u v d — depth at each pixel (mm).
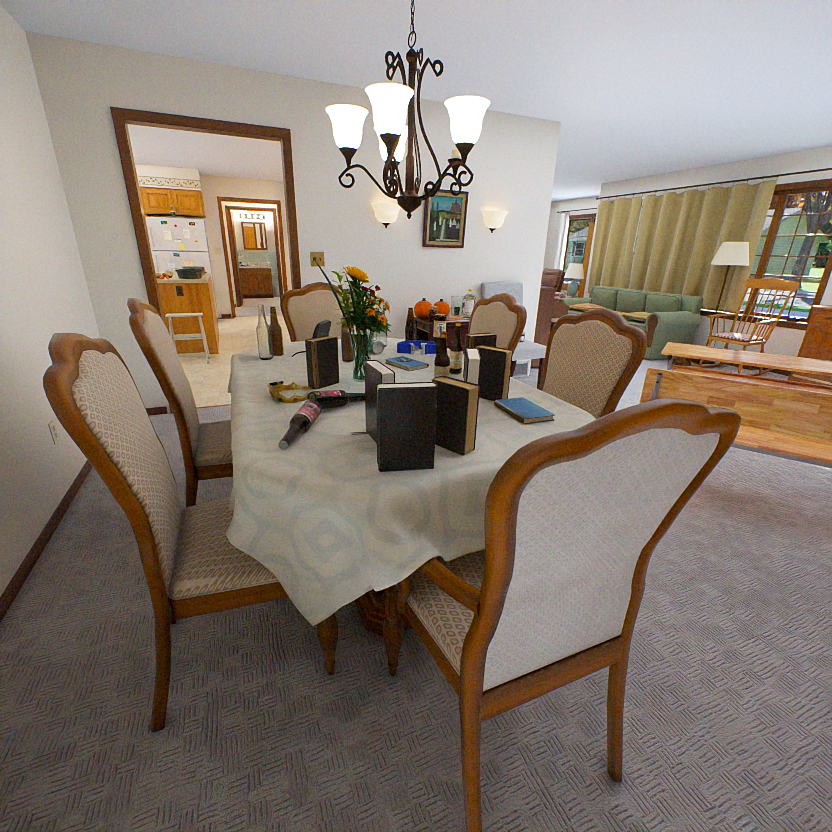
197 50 2692
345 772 1129
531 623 866
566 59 2687
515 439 1272
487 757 1171
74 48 2599
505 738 1218
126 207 2953
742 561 1956
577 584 872
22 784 1087
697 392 2206
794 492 2549
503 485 606
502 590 762
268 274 11359
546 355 1939
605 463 672
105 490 2389
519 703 938
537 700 1324
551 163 4060
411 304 4001
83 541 1977
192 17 2304
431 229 3812
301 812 1047
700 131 4140
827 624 1628
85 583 1734
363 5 2150
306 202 3371
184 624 1558
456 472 1059
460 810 1058
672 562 1938
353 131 1534
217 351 5469
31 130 2408
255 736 1207
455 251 3990
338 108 1492
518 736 1224
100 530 2056
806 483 2656
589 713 1290
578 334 1771
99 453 898
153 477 1112
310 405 1306
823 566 1937
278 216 8048
